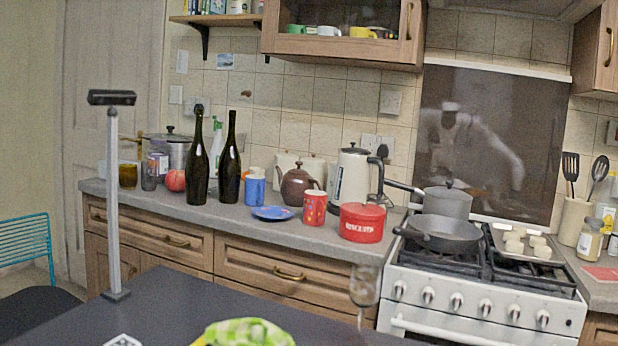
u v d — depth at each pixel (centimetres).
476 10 145.5
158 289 103.5
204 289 107.3
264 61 182.7
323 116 176.3
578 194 143.0
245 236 128.8
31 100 250.6
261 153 189.4
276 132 185.3
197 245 138.8
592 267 111.7
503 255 113.4
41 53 241.0
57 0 226.7
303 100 178.6
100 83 222.7
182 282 109.4
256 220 132.5
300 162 153.3
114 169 91.1
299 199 150.5
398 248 126.7
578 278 106.1
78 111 234.5
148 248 147.5
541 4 124.0
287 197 151.1
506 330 102.4
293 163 172.8
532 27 141.3
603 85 109.1
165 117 207.6
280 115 183.4
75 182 243.1
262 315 98.1
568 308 95.9
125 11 210.9
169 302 98.0
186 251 141.3
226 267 135.4
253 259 131.3
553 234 148.4
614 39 105.7
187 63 197.7
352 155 144.3
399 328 113.3
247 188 146.5
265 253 129.1
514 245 115.0
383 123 167.5
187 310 95.7
